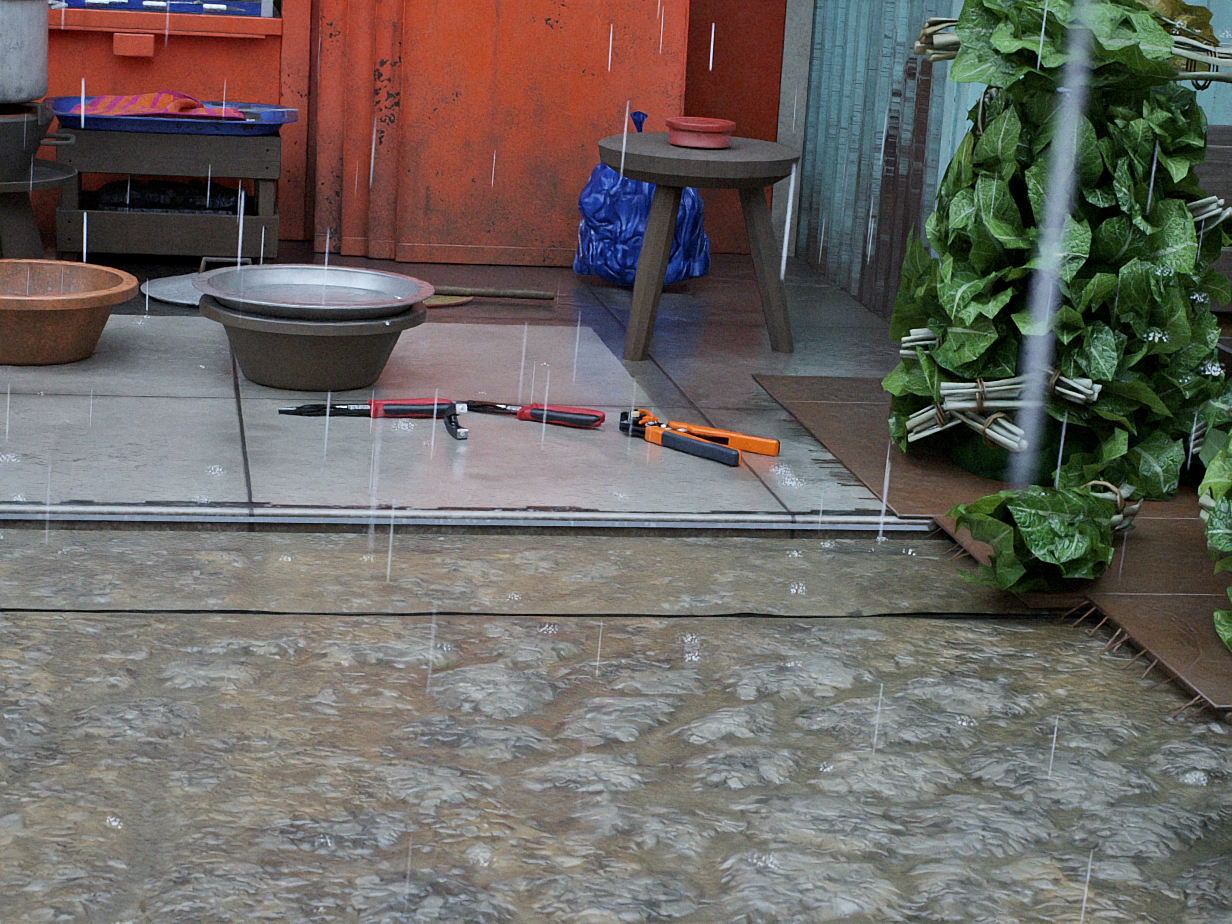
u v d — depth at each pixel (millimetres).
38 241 3878
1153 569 2683
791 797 2023
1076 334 2900
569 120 4367
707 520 2810
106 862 1827
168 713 2129
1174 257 2946
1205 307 3105
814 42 4556
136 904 1770
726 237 4638
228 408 3187
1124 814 2026
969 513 2499
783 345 3754
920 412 3032
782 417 3324
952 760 2149
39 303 3278
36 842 1855
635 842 1920
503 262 4371
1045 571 2584
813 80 4569
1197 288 3026
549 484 2906
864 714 2232
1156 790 2097
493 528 2771
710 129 3640
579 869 1863
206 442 3006
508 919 1774
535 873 1854
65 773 1991
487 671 2286
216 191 4232
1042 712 2287
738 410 3350
